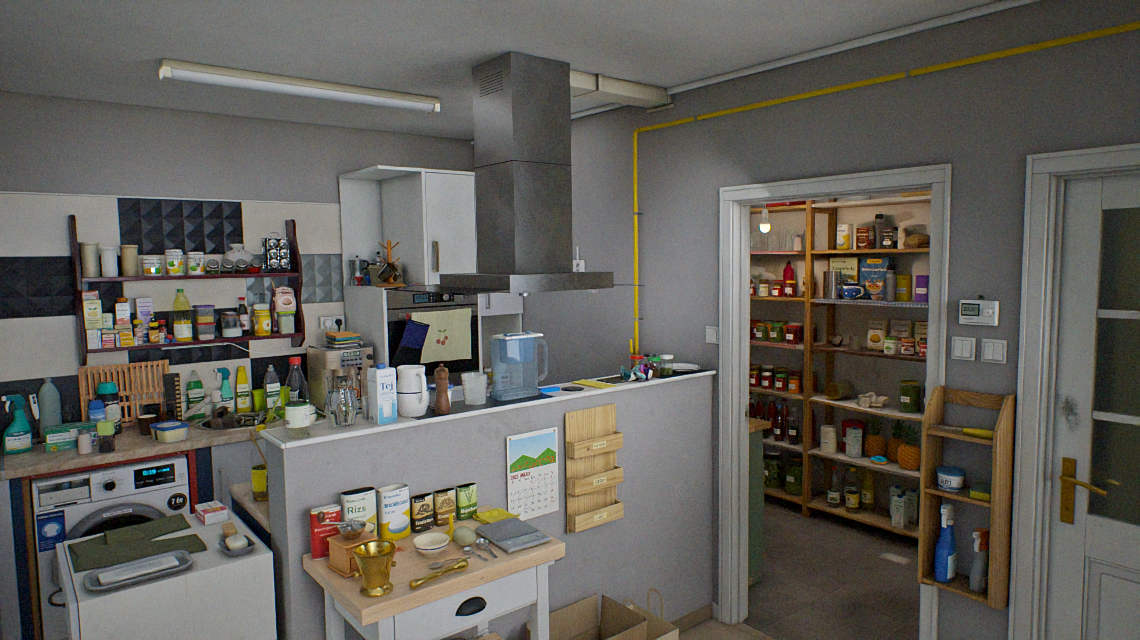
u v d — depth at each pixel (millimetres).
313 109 3907
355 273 4422
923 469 2534
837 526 4687
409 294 4125
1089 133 2212
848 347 4625
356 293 4316
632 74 3245
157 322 3699
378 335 4105
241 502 2642
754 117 3164
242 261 3943
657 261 3685
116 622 2002
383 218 4568
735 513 3422
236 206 4071
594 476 2917
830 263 4788
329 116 4103
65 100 3560
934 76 2557
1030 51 2277
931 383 2623
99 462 3224
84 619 1954
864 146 2777
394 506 2295
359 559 1905
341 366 3987
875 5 2387
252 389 4181
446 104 3823
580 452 2863
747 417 3436
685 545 3391
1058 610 2433
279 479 2247
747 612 3527
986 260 2463
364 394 4166
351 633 2369
